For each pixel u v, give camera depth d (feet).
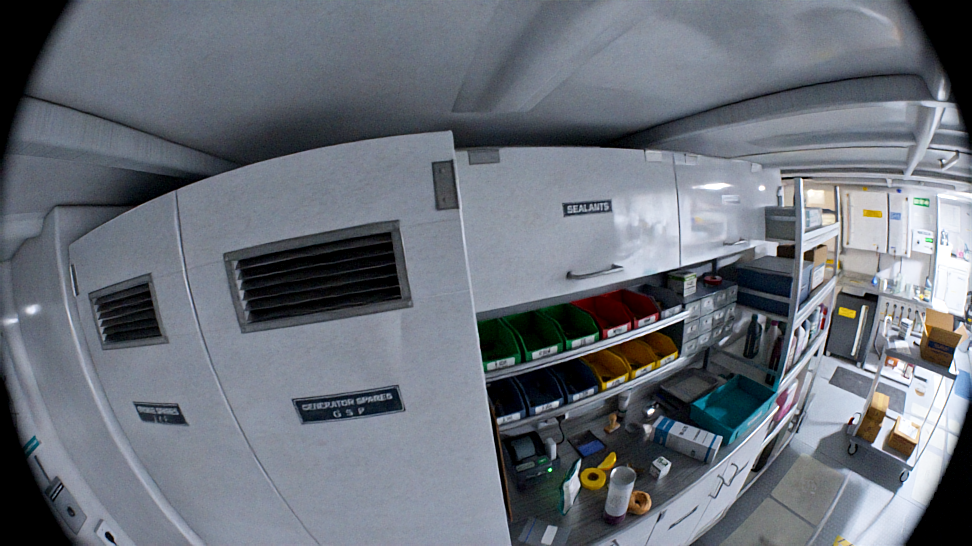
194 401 0.939
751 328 3.624
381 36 0.768
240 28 0.465
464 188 1.747
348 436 1.181
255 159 1.615
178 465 0.903
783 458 3.646
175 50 0.376
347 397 1.157
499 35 0.863
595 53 1.005
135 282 0.776
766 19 0.486
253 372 1.027
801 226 2.245
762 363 3.379
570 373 3.130
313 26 0.606
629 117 1.960
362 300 1.142
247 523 1.064
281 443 1.095
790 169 4.318
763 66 0.820
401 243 1.128
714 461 2.229
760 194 2.622
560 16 0.673
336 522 1.224
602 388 2.653
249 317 1.020
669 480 2.231
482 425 1.348
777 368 2.777
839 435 3.036
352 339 1.133
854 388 3.871
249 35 0.515
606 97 1.555
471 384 1.299
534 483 2.512
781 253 3.635
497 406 2.657
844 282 5.339
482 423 1.346
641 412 3.295
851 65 0.410
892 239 3.234
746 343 3.720
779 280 2.775
